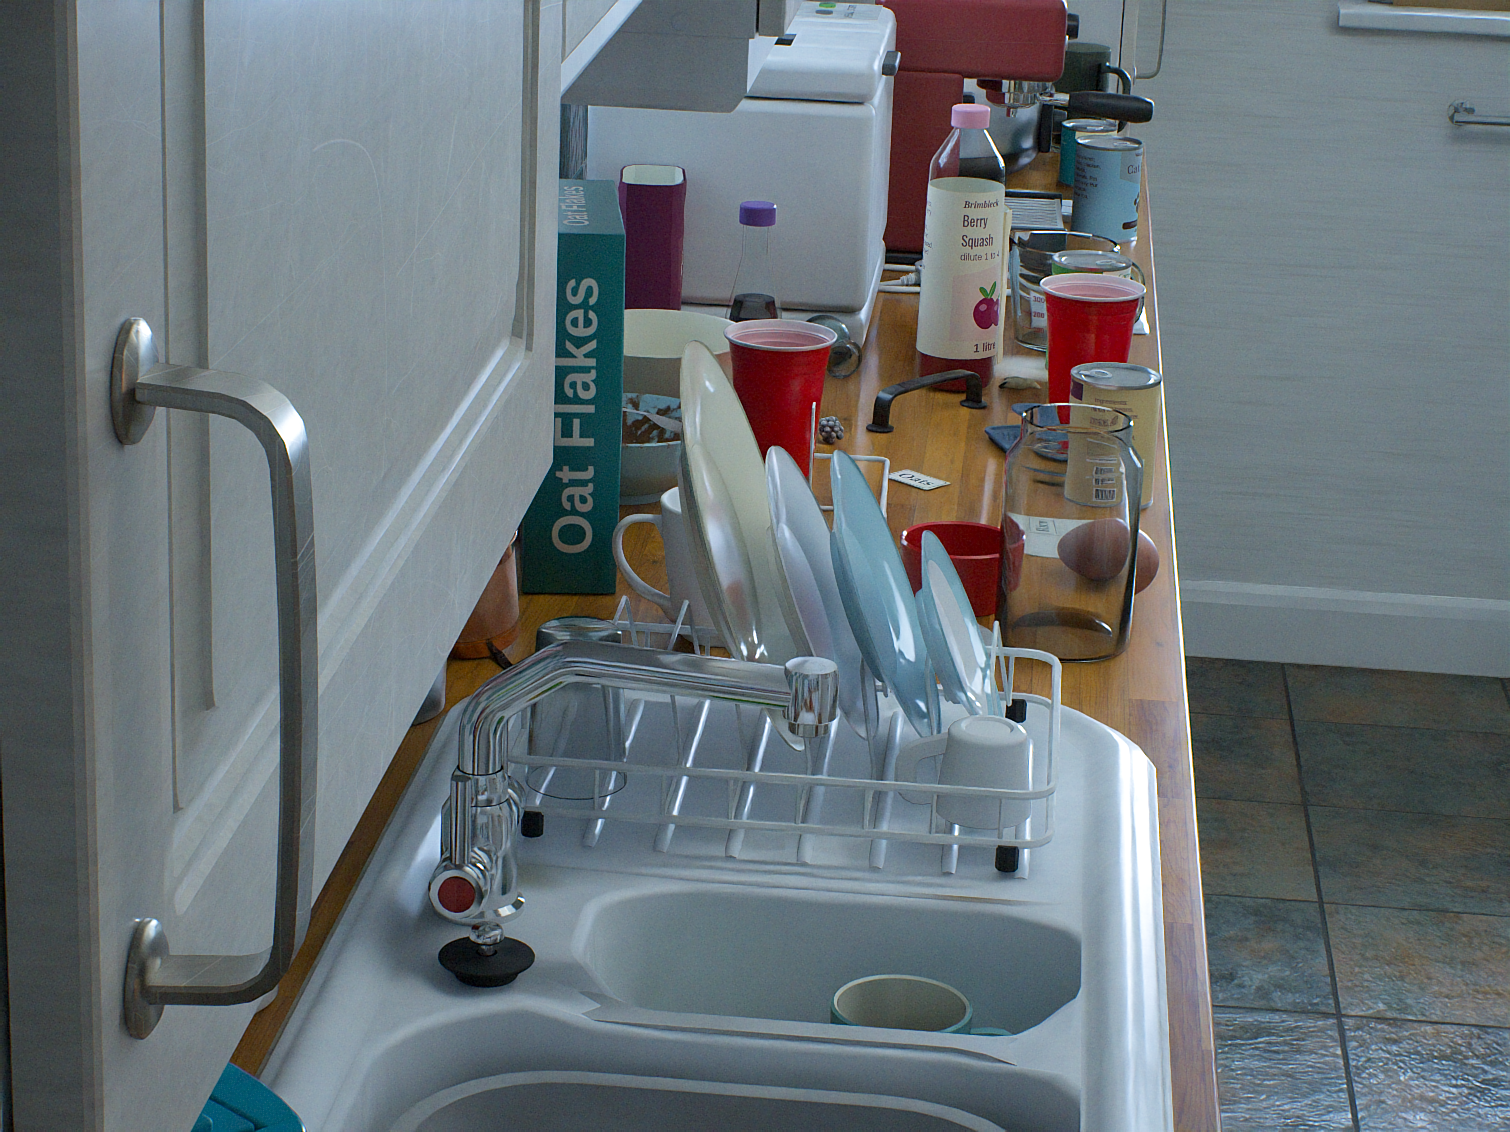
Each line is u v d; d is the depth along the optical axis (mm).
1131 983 1868
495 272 1091
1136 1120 1714
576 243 2430
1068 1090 1772
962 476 2849
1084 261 3168
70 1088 671
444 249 995
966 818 2045
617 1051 1841
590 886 1997
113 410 645
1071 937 1962
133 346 646
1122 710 2327
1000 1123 1816
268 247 768
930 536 2176
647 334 2984
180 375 654
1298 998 4014
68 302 620
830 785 2025
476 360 1086
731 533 2175
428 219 966
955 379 3021
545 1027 1841
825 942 2010
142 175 656
